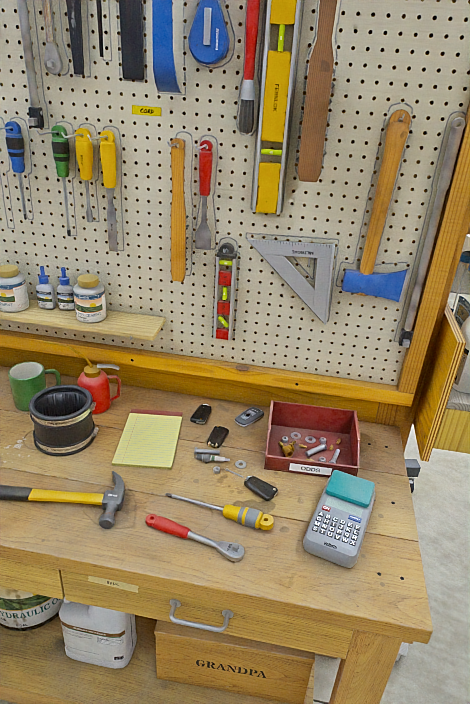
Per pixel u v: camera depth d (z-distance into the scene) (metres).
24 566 0.995
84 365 1.395
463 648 1.741
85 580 0.981
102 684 1.388
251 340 1.224
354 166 1.001
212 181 1.062
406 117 0.922
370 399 1.215
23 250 1.217
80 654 1.418
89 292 1.144
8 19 0.985
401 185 1.002
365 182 1.011
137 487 1.069
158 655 1.354
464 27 0.867
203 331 1.235
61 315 1.206
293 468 1.126
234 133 1.012
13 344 1.325
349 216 1.047
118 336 1.285
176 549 0.941
